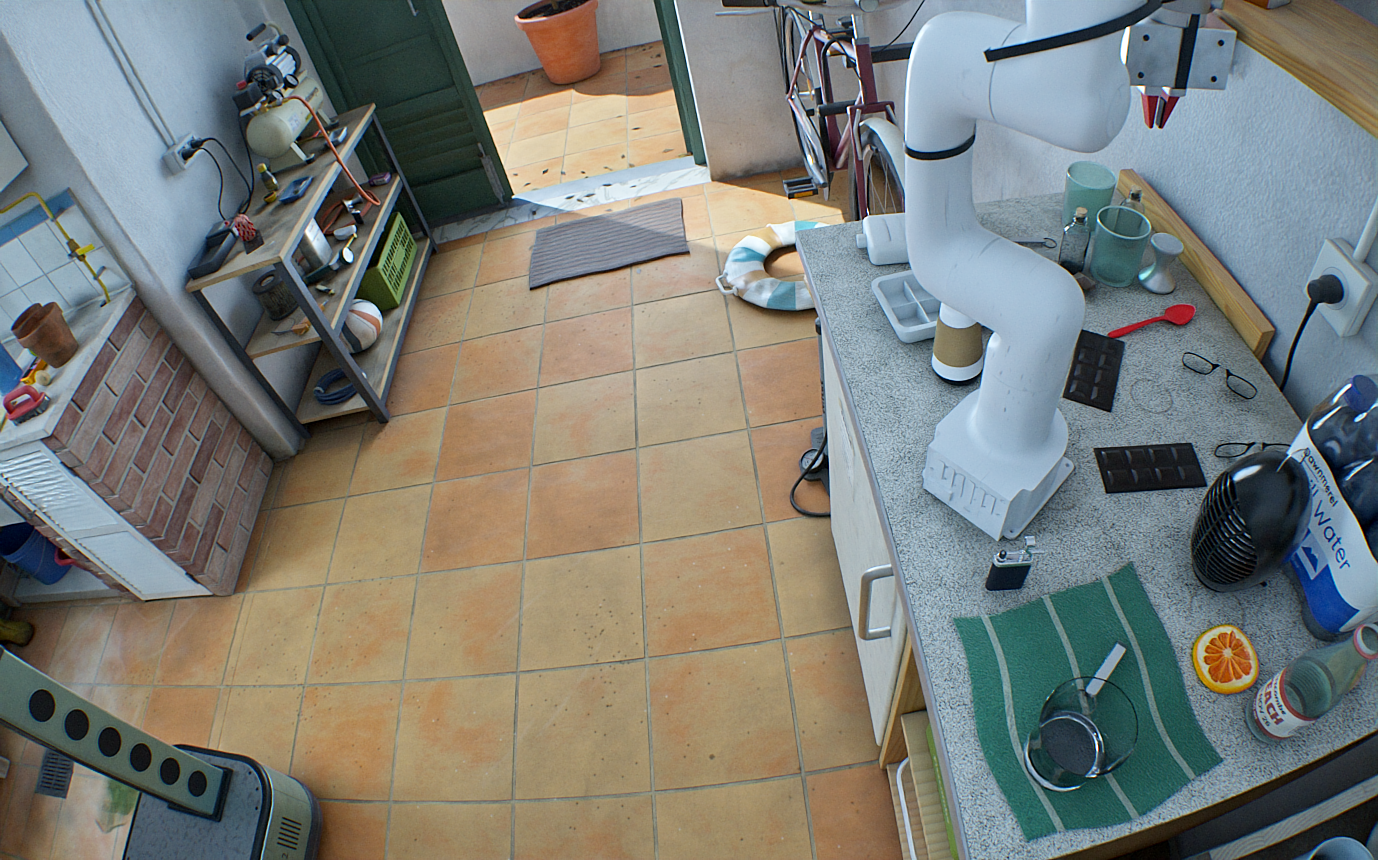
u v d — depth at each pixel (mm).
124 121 1614
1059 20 369
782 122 2769
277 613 1916
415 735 1600
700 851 1321
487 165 3020
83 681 1852
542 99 3994
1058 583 655
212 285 2009
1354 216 573
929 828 935
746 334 2300
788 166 2926
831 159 2053
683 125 3040
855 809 1318
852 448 1085
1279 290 740
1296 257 693
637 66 4058
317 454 2336
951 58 457
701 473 1971
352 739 1614
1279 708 456
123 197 1618
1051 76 399
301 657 1801
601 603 1763
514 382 2366
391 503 2118
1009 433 654
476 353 2511
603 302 2554
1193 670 557
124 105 1611
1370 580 447
